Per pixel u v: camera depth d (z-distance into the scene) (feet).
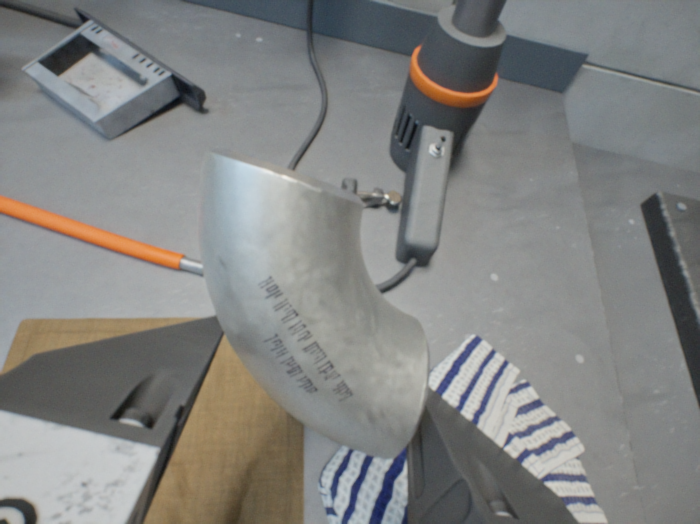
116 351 0.293
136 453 0.211
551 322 1.199
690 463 1.314
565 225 1.412
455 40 1.011
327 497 0.837
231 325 0.345
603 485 0.984
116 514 0.187
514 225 1.373
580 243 1.380
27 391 0.226
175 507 0.824
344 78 1.634
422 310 1.150
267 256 0.315
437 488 0.340
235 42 1.640
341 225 0.341
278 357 0.338
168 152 1.295
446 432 0.372
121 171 1.229
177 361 0.312
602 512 0.898
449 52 1.035
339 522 0.805
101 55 1.421
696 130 1.937
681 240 1.676
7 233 1.069
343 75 1.643
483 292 1.215
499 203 1.415
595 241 1.751
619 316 1.568
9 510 0.171
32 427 0.201
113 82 1.375
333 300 0.339
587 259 1.348
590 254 1.361
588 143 2.095
